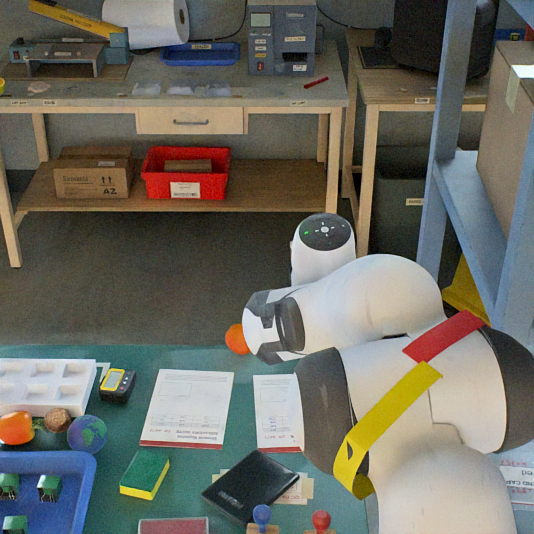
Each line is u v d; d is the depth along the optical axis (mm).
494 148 1141
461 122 3700
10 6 3421
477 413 652
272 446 1441
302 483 1370
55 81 3039
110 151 3486
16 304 3116
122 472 1391
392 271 732
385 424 633
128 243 3498
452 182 1217
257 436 1462
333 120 2961
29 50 3148
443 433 640
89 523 1300
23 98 2892
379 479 639
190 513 1318
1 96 2907
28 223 3644
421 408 646
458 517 580
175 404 1533
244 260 3383
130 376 1557
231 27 3466
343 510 1323
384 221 3179
